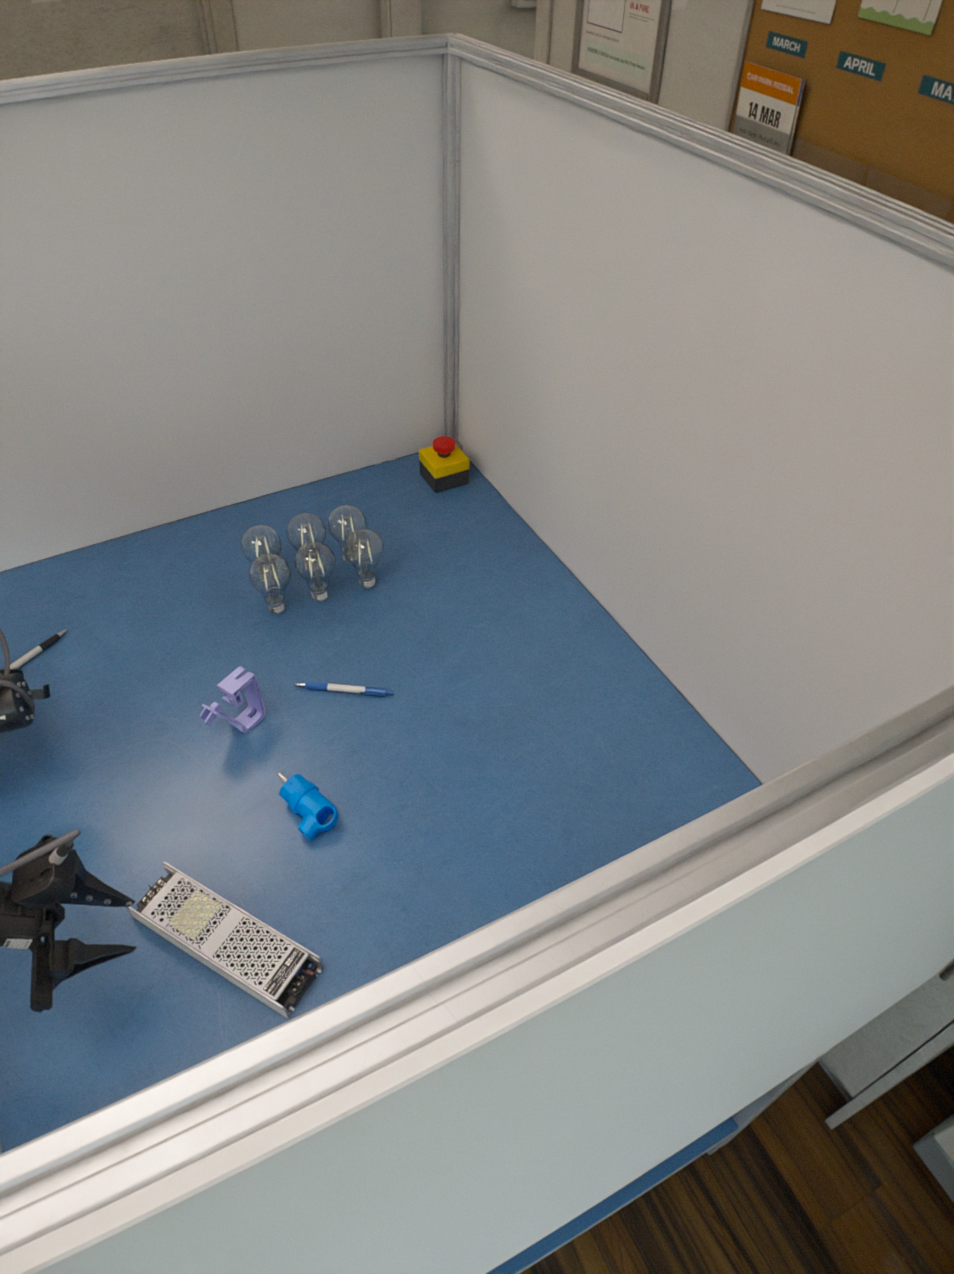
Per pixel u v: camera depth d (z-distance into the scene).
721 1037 0.371
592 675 1.165
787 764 0.981
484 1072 0.208
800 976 0.363
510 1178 0.357
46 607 1.245
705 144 0.754
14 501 1.237
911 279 0.633
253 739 1.077
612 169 0.907
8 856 0.949
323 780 1.035
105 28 2.476
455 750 1.071
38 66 2.463
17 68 2.441
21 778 1.027
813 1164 1.452
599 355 1.053
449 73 1.108
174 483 1.350
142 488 1.328
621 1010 0.234
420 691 1.140
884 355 0.680
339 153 1.131
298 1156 0.182
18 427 1.167
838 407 0.742
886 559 0.750
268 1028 0.822
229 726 1.092
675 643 1.117
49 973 0.697
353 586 1.287
